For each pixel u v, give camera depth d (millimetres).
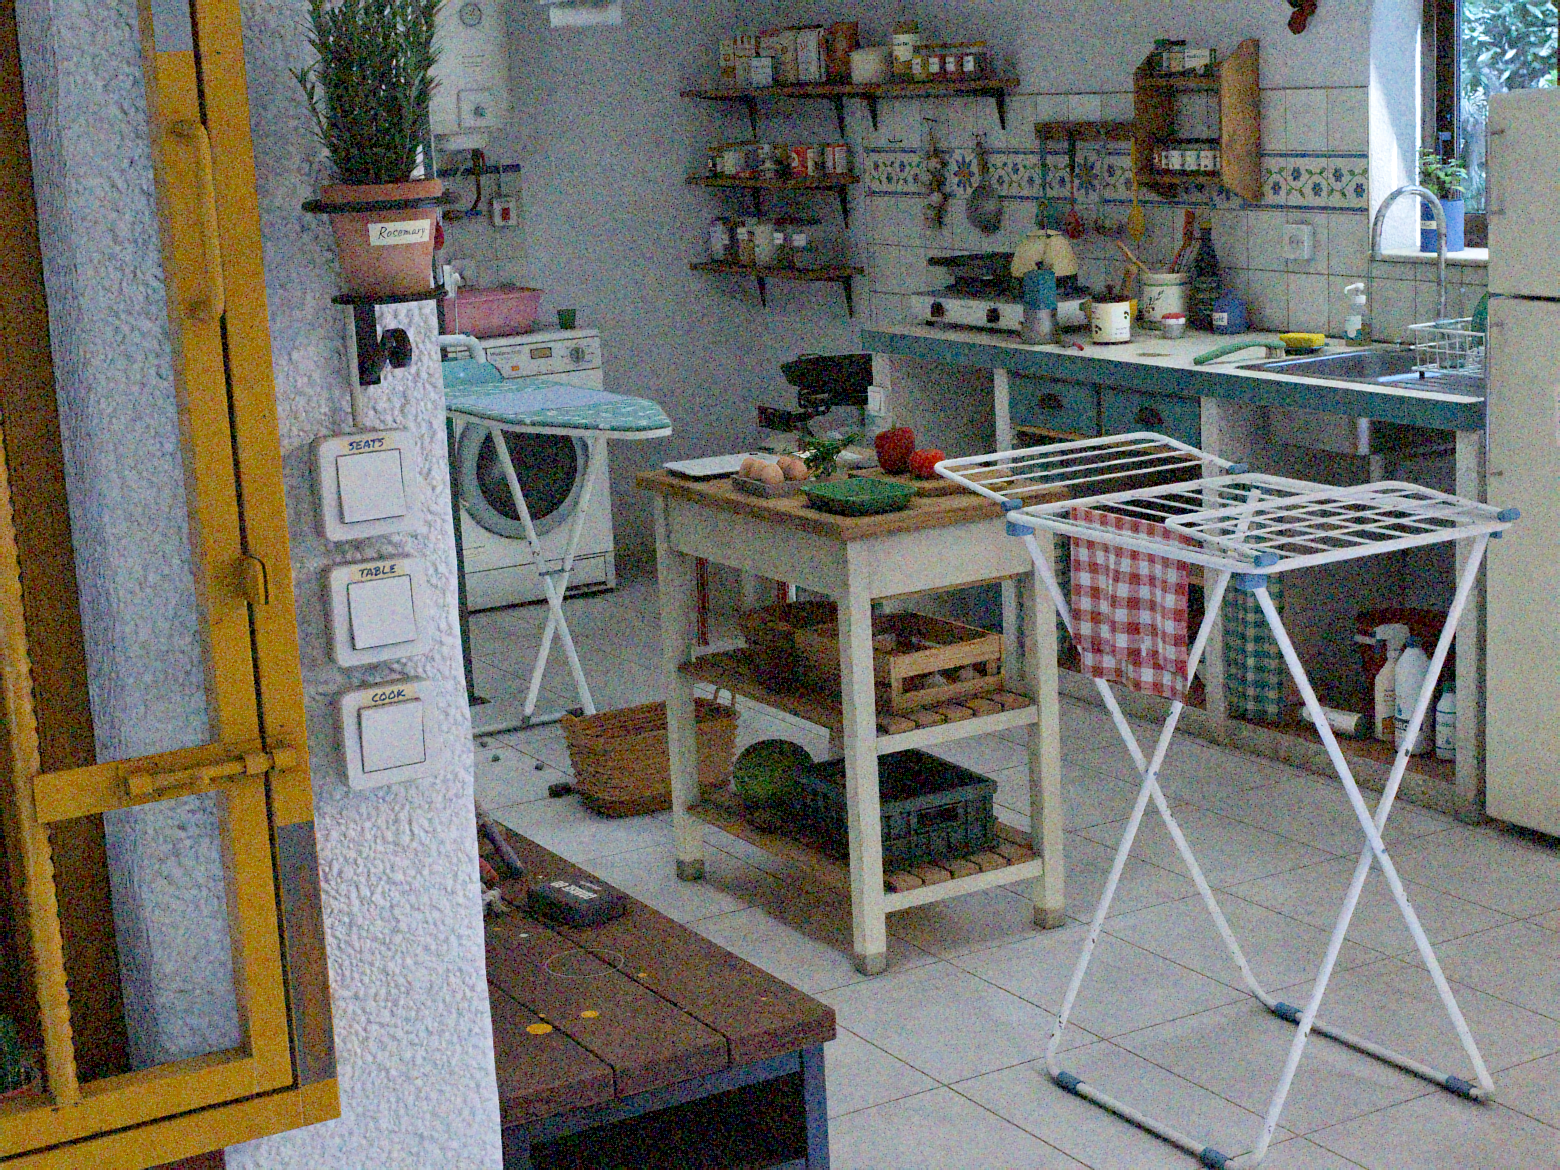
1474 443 5334
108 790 1920
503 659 7534
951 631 5063
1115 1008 4574
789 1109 2443
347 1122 2131
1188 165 6769
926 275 8113
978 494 4808
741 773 5266
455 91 8046
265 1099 2022
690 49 8883
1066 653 6781
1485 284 6047
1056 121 7404
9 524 1861
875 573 4679
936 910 5144
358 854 2098
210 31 1874
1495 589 5305
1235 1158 3940
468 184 8531
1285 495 6191
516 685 7207
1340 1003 4542
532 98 8614
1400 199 6401
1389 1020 4453
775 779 5207
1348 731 5955
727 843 5655
